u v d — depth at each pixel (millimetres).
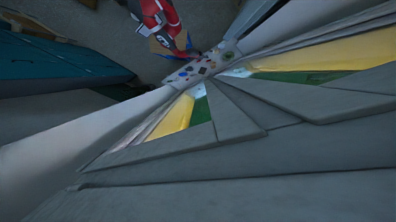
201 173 95
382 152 52
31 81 791
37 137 277
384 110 64
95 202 113
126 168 178
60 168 261
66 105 1071
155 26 574
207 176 89
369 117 68
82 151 313
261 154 82
